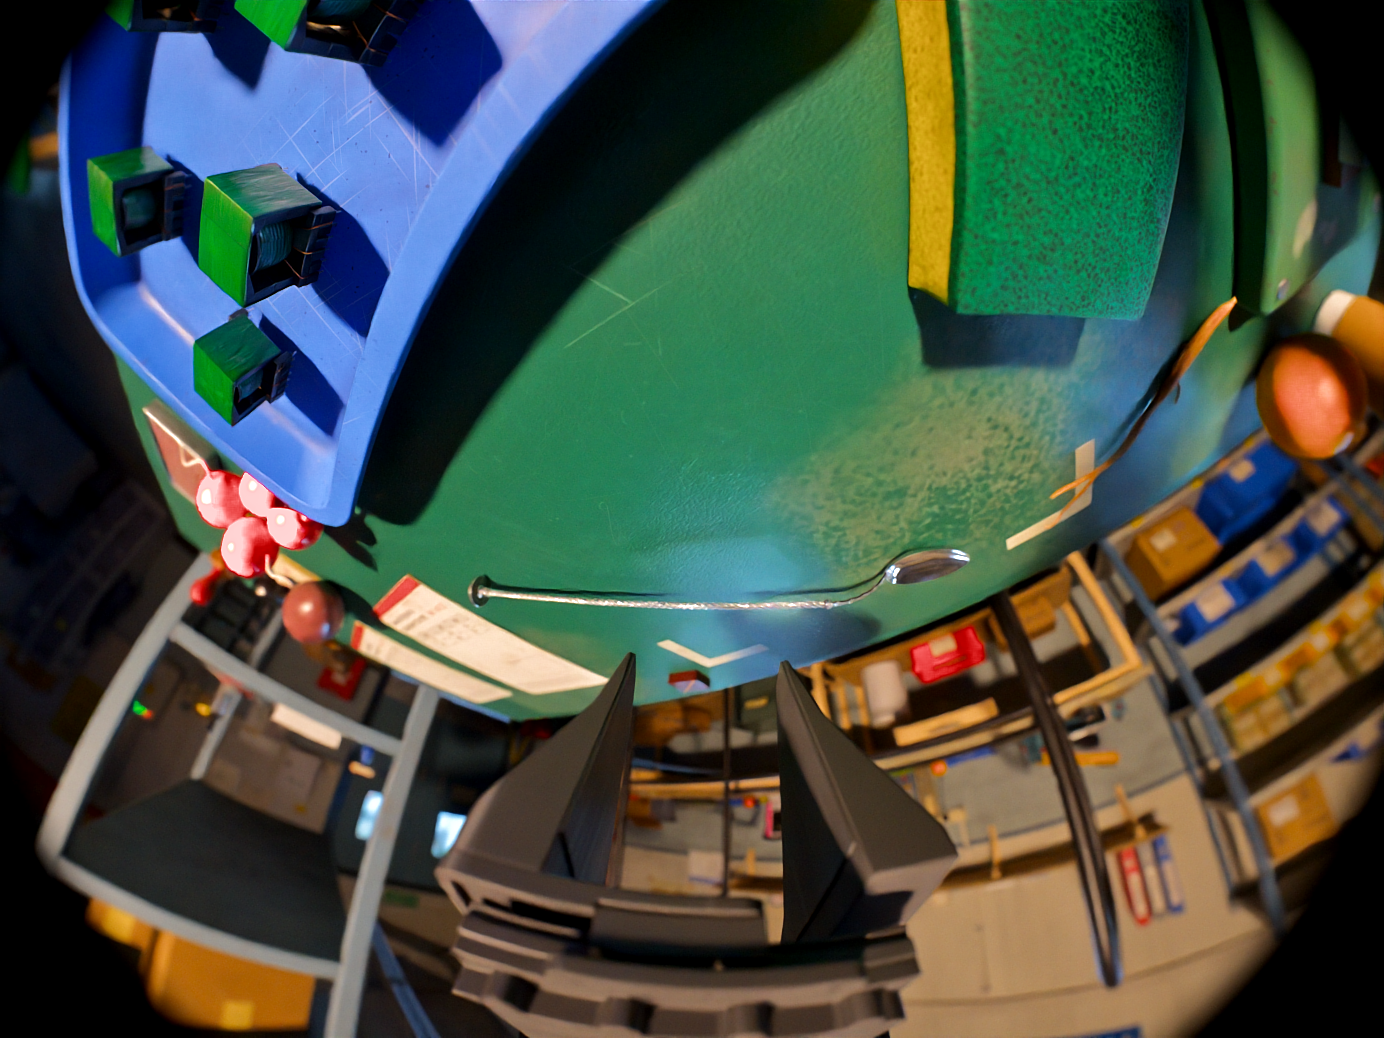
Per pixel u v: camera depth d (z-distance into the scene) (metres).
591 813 0.071
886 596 0.215
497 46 0.055
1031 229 0.056
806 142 0.075
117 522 1.268
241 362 0.085
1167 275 0.072
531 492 0.165
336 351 0.113
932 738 0.504
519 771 0.067
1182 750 0.635
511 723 3.258
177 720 1.323
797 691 0.103
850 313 0.106
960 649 1.432
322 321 0.104
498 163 0.058
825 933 0.051
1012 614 0.825
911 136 0.067
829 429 0.136
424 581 0.232
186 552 1.964
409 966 1.498
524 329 0.113
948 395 0.122
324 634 0.234
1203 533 0.823
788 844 0.083
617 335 0.115
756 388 0.126
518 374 0.125
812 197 0.084
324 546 0.217
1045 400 0.118
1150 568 0.988
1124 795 0.745
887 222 0.086
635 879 2.009
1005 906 0.787
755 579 0.203
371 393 0.096
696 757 2.480
